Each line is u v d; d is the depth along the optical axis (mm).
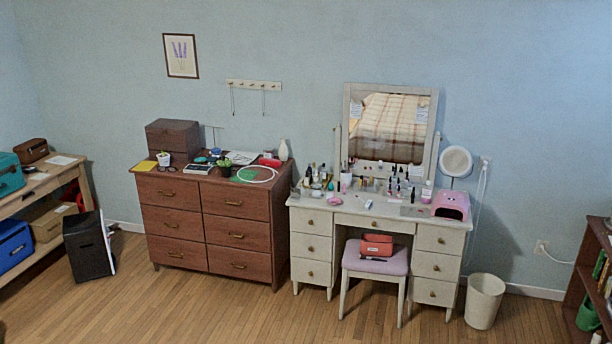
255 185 2712
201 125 3206
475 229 2885
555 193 2748
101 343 2688
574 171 2664
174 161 3024
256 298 3053
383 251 2713
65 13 3115
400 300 2714
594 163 2616
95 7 3035
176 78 3100
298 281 3218
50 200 3546
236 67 2950
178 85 3119
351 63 2742
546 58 2453
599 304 2406
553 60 2448
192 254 3100
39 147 3325
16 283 3191
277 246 3000
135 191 3629
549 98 2533
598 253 2662
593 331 2672
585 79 2446
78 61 3252
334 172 2975
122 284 3183
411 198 2705
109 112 3369
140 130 3364
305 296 3073
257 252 2943
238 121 3114
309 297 3064
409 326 2820
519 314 2920
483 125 2691
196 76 3046
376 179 2847
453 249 2577
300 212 2745
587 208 2736
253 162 3027
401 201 2739
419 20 2540
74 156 3393
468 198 2777
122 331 2776
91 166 3640
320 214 2714
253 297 3062
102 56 3181
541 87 2520
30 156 3253
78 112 3445
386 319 2876
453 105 2688
